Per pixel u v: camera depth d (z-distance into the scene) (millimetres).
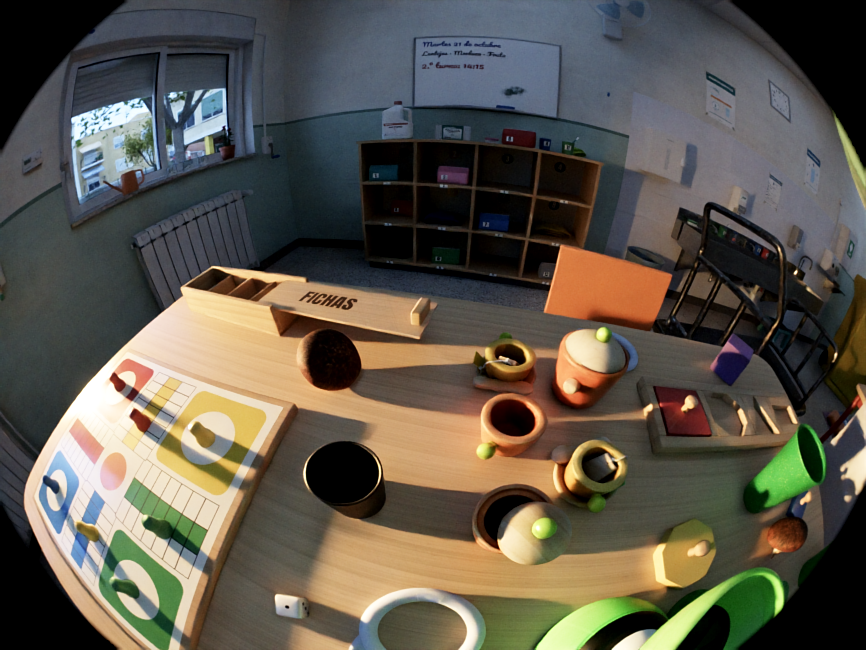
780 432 180
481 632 106
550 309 803
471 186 1533
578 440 254
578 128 1381
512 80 1266
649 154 1231
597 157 1471
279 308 348
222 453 214
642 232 1690
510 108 1366
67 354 617
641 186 1487
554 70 1138
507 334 331
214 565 124
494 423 259
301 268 2085
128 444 190
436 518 197
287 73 1411
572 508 196
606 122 1287
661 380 290
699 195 1336
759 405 230
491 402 249
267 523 177
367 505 166
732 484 168
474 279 1959
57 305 543
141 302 1079
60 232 476
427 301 331
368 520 193
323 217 2245
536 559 127
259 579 133
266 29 948
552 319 418
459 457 245
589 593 126
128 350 311
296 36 1160
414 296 458
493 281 1933
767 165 851
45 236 392
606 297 728
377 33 1152
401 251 1982
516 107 1391
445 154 1696
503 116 1467
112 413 215
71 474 121
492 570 157
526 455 244
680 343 375
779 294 408
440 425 273
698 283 1747
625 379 318
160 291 1108
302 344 286
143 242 931
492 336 384
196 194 1261
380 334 382
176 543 127
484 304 445
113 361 302
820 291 1054
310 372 274
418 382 318
